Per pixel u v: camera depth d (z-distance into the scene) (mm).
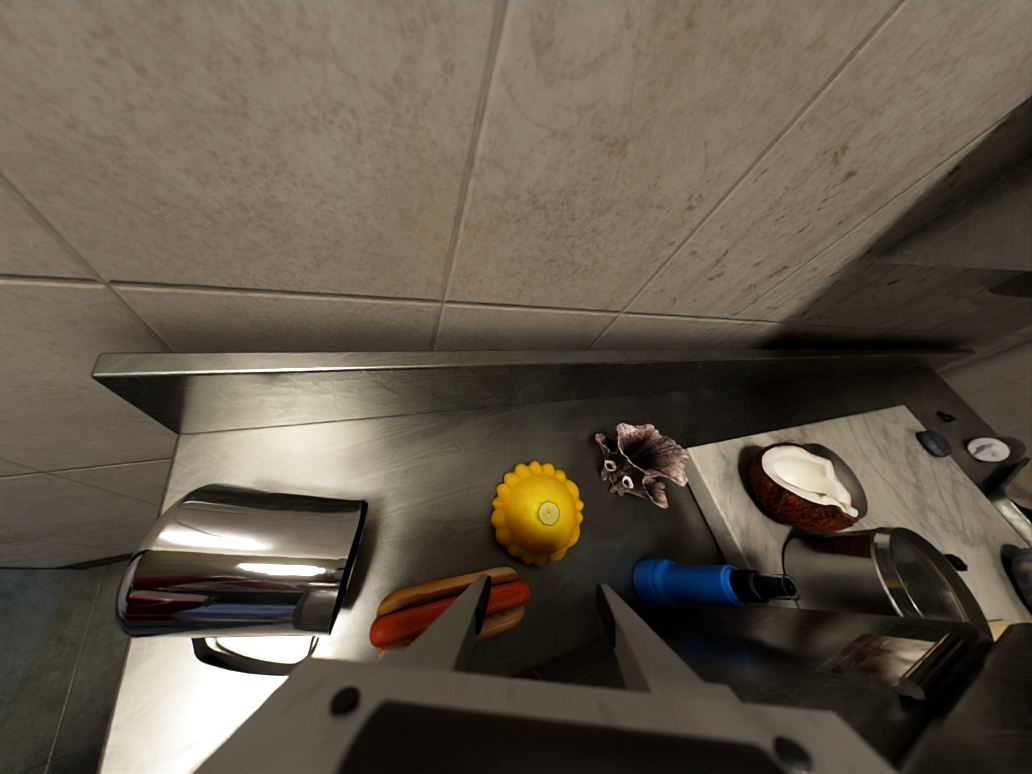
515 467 332
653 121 177
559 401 432
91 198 145
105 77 115
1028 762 101
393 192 176
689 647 237
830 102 192
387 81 135
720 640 236
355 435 318
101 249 165
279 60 122
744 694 168
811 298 429
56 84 114
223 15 110
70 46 107
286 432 298
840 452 552
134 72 116
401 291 241
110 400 267
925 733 121
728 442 463
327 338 266
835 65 174
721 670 196
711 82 166
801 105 189
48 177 135
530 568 311
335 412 302
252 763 57
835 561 336
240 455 277
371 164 161
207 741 195
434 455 335
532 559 297
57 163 132
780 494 372
